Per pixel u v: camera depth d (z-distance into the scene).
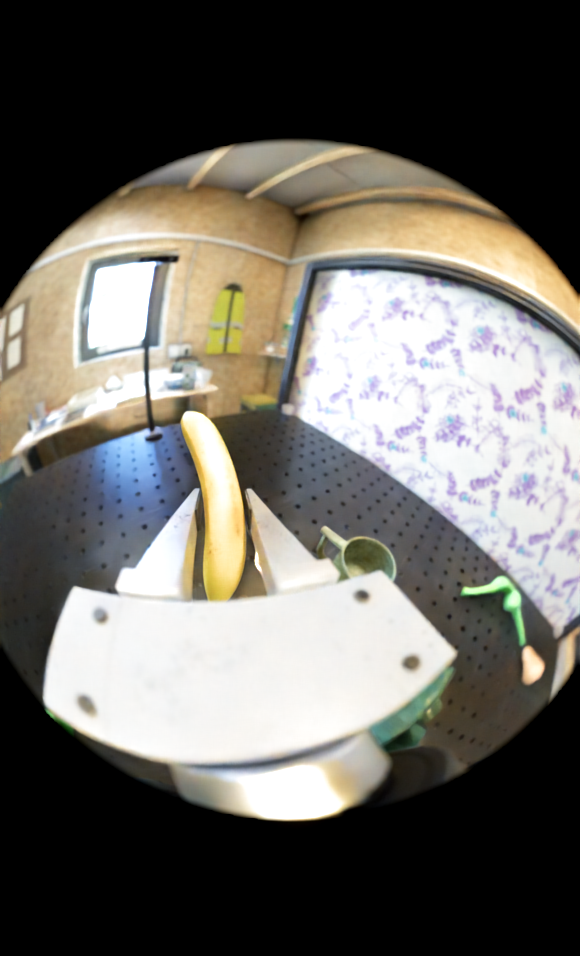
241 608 0.052
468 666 0.146
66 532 0.205
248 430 0.670
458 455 0.432
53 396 0.618
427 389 0.449
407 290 0.342
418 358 0.430
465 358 0.325
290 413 0.879
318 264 0.460
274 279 1.323
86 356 0.740
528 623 0.161
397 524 0.436
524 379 0.206
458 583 0.311
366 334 0.516
